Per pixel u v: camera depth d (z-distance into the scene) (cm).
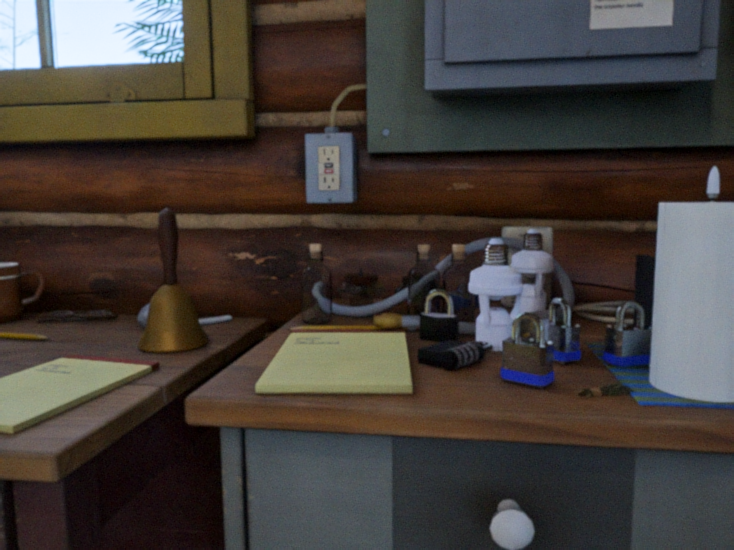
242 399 46.5
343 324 73.5
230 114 91.1
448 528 47.7
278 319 100.9
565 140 85.9
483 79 77.5
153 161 98.7
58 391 58.3
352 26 93.0
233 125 91.3
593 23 73.5
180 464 101.0
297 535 49.9
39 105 98.5
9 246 106.3
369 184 94.6
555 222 94.9
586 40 73.9
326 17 94.9
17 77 97.4
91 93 95.8
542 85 76.5
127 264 102.3
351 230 99.2
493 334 60.0
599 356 57.4
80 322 95.3
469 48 76.1
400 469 47.7
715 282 43.3
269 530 50.2
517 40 75.1
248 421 46.3
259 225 101.8
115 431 53.6
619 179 88.4
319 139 88.5
